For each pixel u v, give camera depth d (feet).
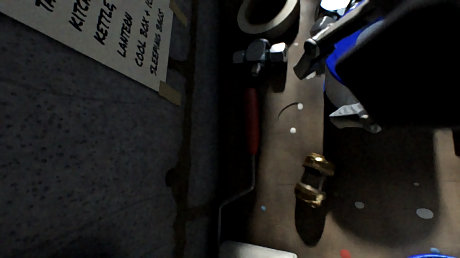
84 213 0.407
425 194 0.545
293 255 0.631
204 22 1.044
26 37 0.360
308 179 0.633
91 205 0.421
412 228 0.541
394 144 0.610
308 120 0.776
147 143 0.583
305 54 0.353
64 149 0.390
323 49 0.314
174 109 0.718
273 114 0.867
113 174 0.475
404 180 0.576
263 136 0.866
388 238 0.563
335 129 0.714
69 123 0.404
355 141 0.669
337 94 0.604
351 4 0.707
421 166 0.564
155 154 0.605
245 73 1.018
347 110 0.374
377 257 0.565
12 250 0.308
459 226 0.497
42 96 0.370
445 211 0.516
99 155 0.451
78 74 0.433
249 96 0.867
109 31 0.509
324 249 0.639
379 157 0.622
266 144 0.848
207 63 1.010
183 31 0.845
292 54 0.894
